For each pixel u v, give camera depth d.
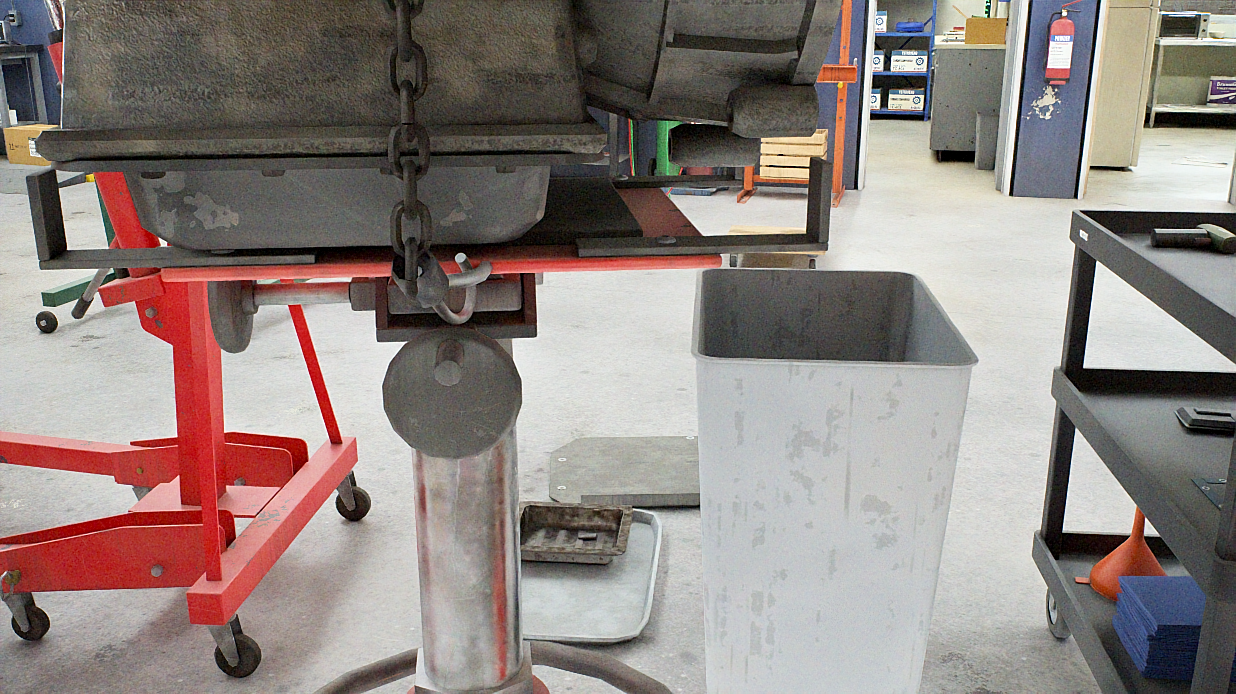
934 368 1.377
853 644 1.518
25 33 9.240
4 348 4.413
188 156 0.549
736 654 1.537
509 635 0.811
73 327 4.691
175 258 0.605
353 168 0.556
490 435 0.622
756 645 1.530
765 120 0.624
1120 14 8.508
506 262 0.624
